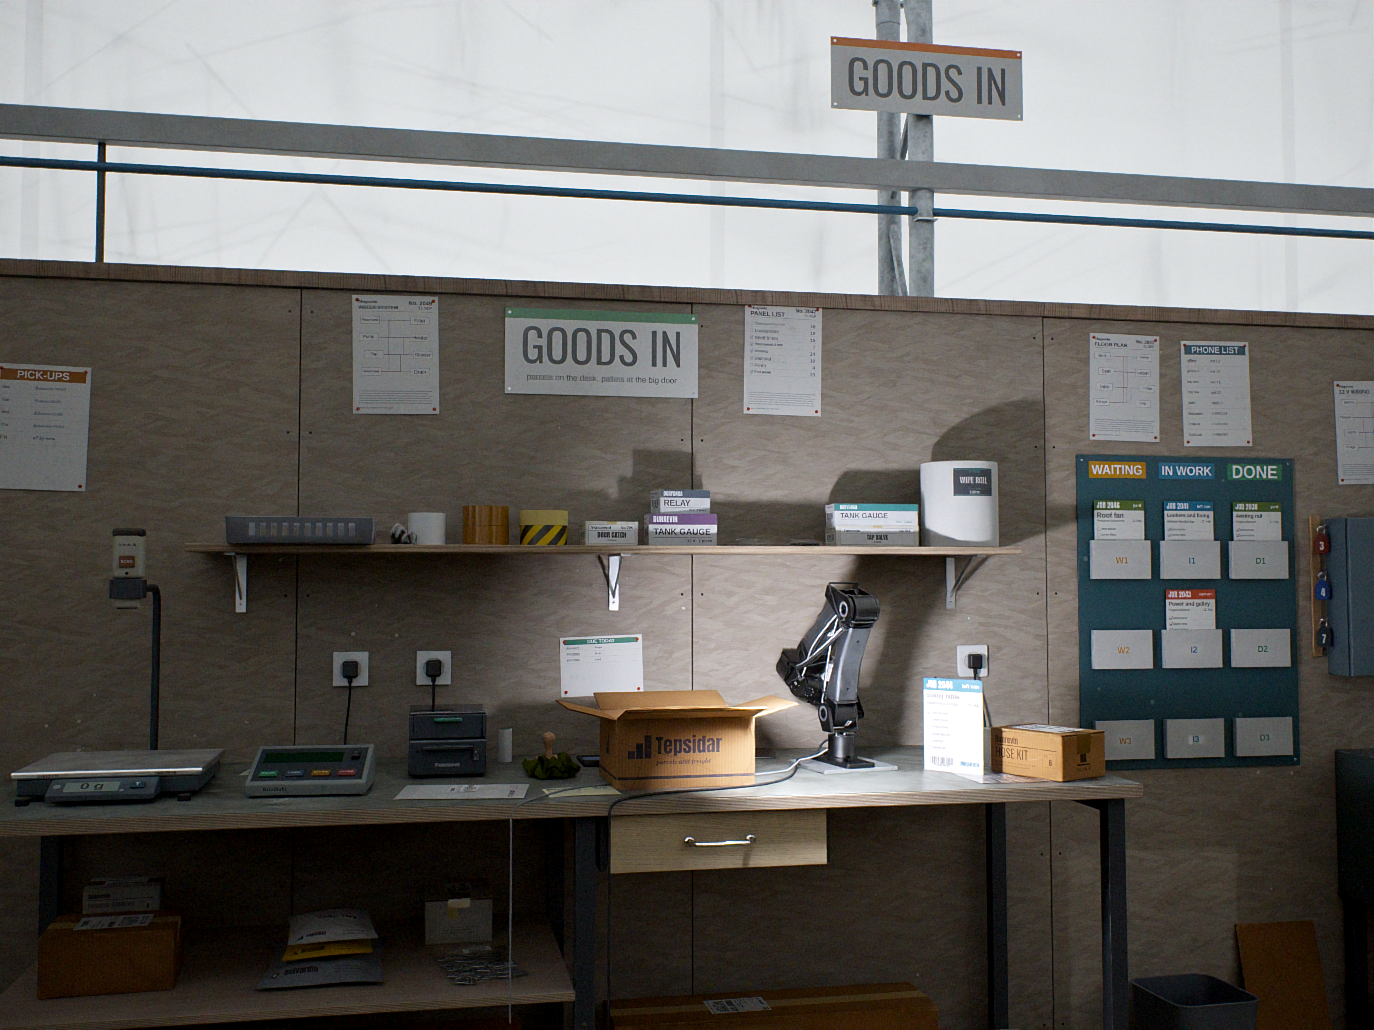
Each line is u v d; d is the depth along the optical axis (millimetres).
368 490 3290
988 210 4071
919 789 2782
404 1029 2934
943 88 3680
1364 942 3685
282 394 3263
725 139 3927
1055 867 3579
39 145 3565
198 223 3634
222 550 2978
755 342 3494
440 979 2733
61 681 3134
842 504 3349
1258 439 3760
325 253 3696
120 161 3602
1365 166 4337
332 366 3289
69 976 2622
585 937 2660
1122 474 3667
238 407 3241
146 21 3634
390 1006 2584
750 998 3306
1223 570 3711
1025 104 4116
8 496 3133
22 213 3548
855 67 3634
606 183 3855
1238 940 3654
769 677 3457
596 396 3409
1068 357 3663
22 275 3155
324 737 3240
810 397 3514
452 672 3305
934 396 3583
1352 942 3685
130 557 2802
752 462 3478
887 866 3491
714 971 3391
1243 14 4274
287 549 3004
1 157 3240
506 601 3339
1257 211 4248
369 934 2761
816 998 3308
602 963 3338
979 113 3697
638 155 3522
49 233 3559
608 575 3391
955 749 3012
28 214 3551
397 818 2565
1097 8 4176
